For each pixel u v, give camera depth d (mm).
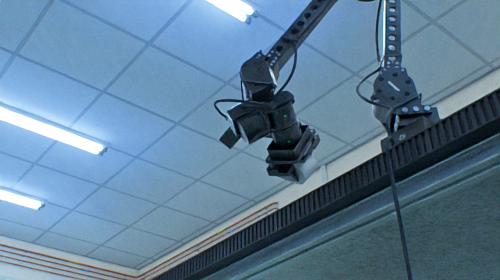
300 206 1011
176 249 6026
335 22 3251
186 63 3532
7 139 4237
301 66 3571
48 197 5023
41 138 4229
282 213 1047
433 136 818
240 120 1024
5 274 5549
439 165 847
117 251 6079
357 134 4225
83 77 3640
